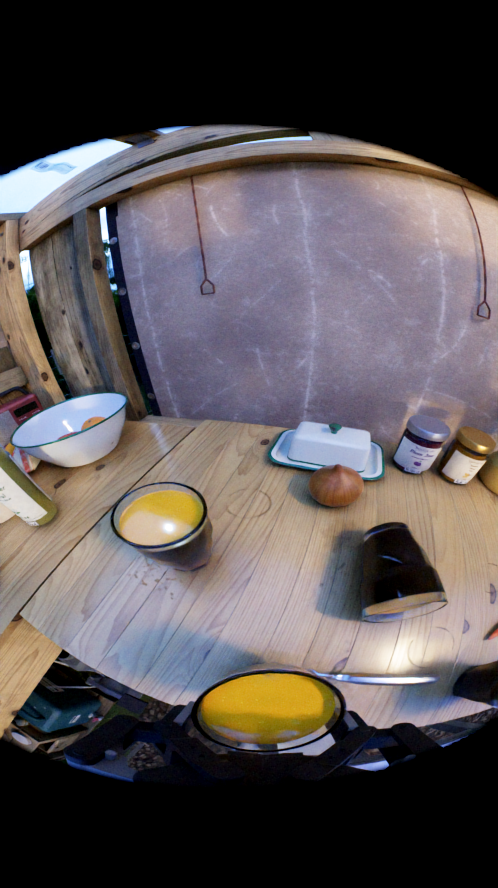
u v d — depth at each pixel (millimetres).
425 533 254
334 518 300
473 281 166
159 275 360
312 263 271
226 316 408
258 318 392
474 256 120
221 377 528
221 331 438
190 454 449
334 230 199
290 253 266
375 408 450
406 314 284
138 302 426
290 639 171
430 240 141
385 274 240
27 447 327
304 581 229
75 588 225
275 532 292
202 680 134
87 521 322
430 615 157
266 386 507
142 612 205
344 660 139
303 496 339
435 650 115
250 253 284
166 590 230
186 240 280
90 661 141
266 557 262
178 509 206
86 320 473
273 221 213
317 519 302
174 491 226
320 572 236
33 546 277
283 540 280
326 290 306
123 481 396
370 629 164
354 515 300
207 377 539
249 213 206
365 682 102
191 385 572
